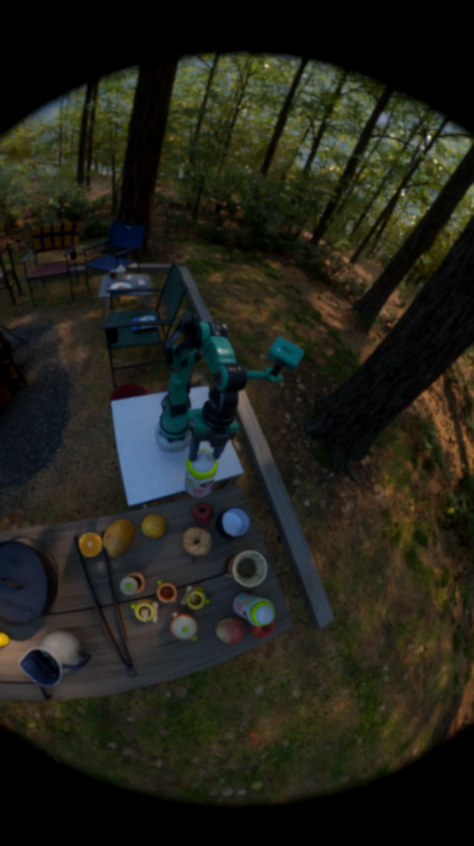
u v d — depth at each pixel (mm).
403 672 1029
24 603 320
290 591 1307
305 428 2086
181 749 544
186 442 820
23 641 318
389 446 2412
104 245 3330
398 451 2397
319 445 2034
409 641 1208
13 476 1122
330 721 772
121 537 537
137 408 882
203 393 1022
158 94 953
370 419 1615
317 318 3640
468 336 889
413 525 1896
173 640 476
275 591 632
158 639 466
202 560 631
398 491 2061
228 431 387
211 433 369
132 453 780
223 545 674
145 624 480
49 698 241
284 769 508
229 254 4373
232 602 583
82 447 1408
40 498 1135
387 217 14460
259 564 571
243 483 1648
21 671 261
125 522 572
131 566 559
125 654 413
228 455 894
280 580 1336
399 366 1279
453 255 753
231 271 3793
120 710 620
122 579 530
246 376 318
